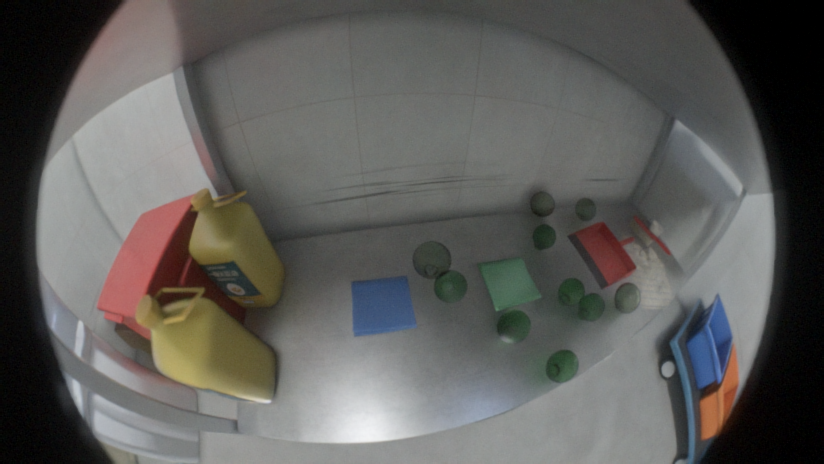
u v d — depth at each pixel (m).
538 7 0.156
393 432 0.346
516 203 0.810
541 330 0.487
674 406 0.262
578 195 0.836
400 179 0.657
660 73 0.126
